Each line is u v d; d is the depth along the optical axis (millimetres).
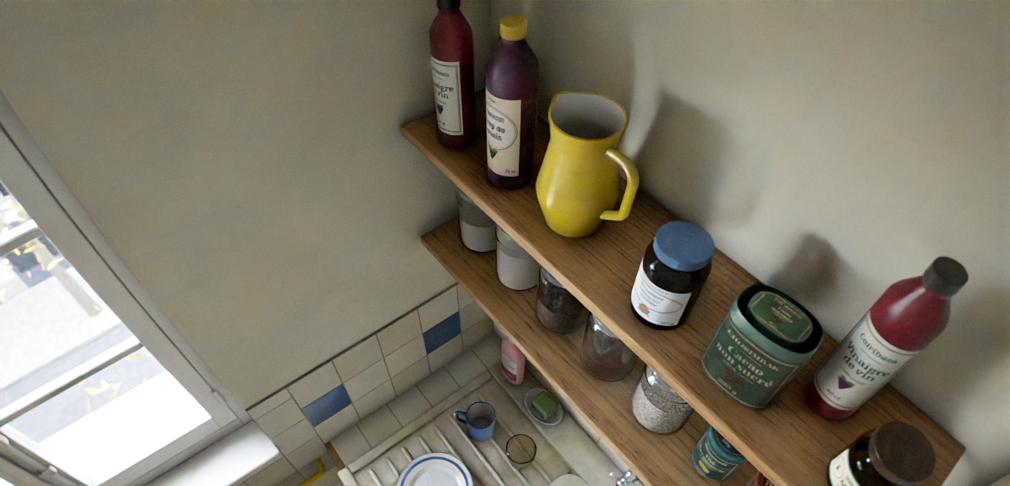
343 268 1169
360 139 983
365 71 901
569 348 1059
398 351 1503
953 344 583
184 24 684
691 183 801
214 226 907
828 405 635
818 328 584
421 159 1108
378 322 1373
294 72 825
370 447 1571
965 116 470
